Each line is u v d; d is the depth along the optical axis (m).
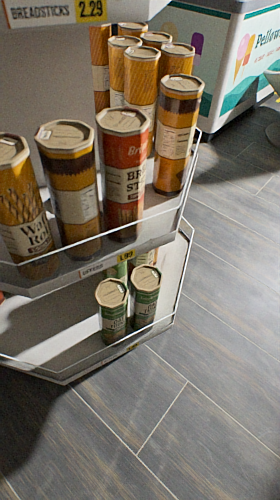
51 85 0.534
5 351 0.788
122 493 0.871
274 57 2.281
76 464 0.911
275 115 2.575
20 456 0.918
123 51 0.638
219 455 0.943
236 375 1.109
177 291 0.937
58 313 0.868
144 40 0.673
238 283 1.385
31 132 0.576
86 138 0.381
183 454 0.941
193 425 0.995
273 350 1.180
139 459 0.927
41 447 0.935
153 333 0.832
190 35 1.810
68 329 0.837
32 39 0.473
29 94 0.527
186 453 0.943
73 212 0.440
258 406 1.043
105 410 1.012
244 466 0.928
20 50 0.475
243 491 0.887
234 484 0.897
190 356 1.148
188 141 0.568
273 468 0.928
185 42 1.855
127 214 0.510
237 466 0.927
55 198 0.428
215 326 1.236
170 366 1.120
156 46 0.672
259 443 0.970
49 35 0.480
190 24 1.773
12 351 0.789
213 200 1.775
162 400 1.041
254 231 1.619
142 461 0.924
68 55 0.514
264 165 2.050
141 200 0.514
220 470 0.918
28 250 0.445
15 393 1.034
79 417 0.995
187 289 1.350
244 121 2.472
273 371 1.125
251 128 2.397
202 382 1.087
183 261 1.018
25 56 0.484
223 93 1.923
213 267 1.441
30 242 0.434
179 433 0.978
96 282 0.945
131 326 0.847
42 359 0.779
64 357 0.785
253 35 1.819
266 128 2.370
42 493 0.863
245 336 1.213
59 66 0.519
